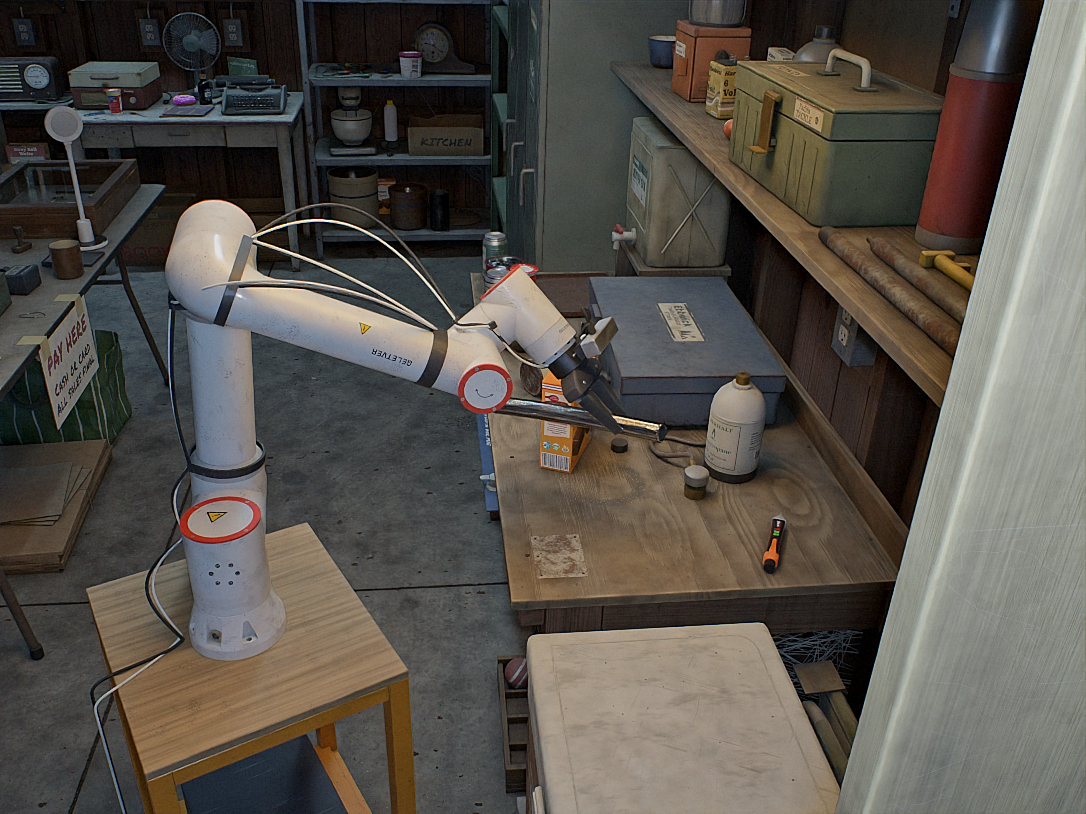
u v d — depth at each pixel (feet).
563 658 4.498
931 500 0.838
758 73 4.683
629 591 4.859
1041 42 0.666
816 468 5.930
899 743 0.940
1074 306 0.721
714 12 6.439
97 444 10.439
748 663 4.501
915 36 5.367
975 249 3.941
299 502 10.017
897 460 5.599
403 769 5.085
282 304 4.132
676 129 5.872
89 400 10.503
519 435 6.182
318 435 11.213
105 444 10.497
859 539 5.296
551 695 4.292
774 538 5.163
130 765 7.015
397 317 14.238
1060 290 0.713
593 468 5.861
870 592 5.052
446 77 15.212
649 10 7.924
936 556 0.834
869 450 5.541
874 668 0.959
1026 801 1.010
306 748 6.182
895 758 0.951
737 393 5.552
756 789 3.871
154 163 16.900
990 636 0.882
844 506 5.575
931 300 3.496
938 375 2.957
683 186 7.343
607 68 8.113
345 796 6.261
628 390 6.089
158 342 13.278
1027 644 0.893
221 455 4.864
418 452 10.946
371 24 16.198
